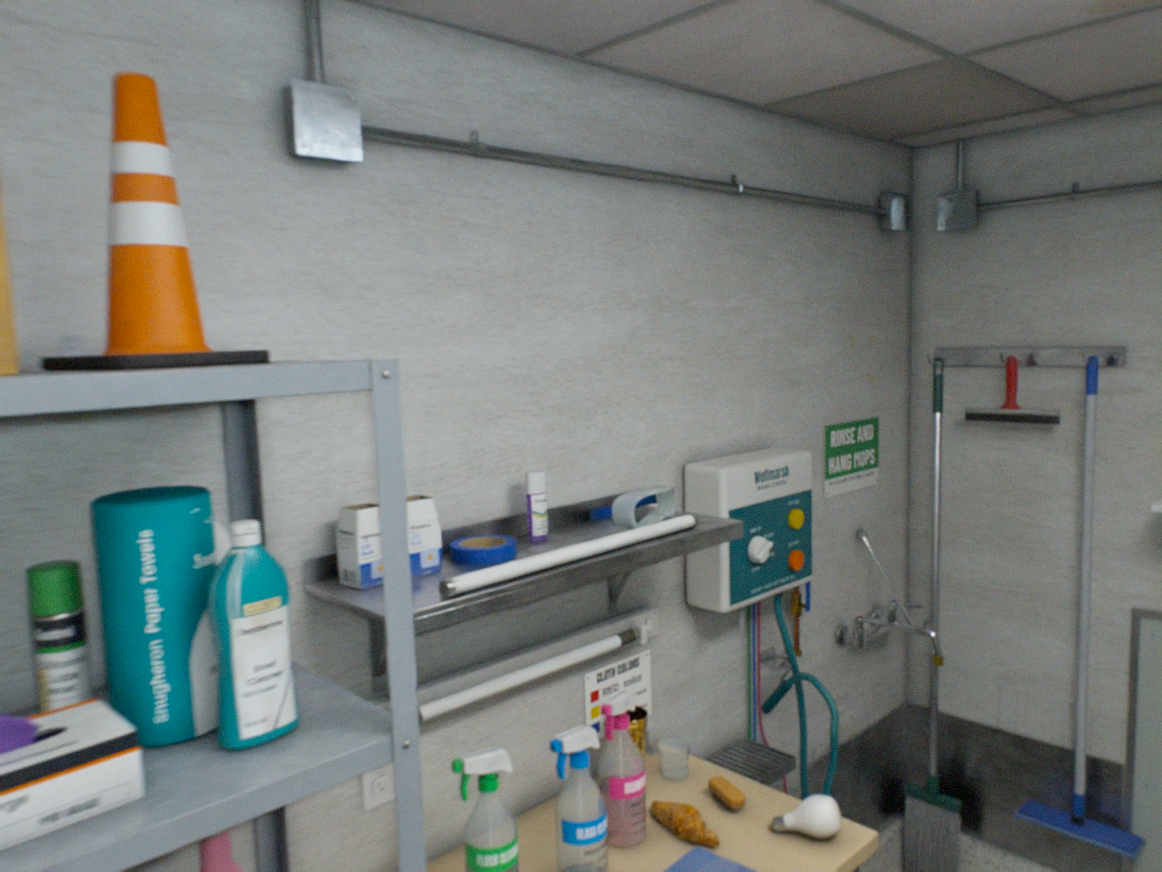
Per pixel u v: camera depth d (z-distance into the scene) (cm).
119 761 85.8
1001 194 246.0
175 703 98.5
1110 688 238.4
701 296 199.0
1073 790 247.4
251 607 95.9
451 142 147.5
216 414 125.8
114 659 97.9
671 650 199.2
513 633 166.6
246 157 126.5
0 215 79.8
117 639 97.3
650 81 183.3
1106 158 226.5
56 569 100.1
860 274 246.5
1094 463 228.3
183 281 98.7
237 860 131.9
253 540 97.2
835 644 249.3
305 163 132.7
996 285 249.5
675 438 195.7
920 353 267.6
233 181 125.5
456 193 151.7
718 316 203.7
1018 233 243.8
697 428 200.9
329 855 142.5
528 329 164.7
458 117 151.1
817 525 238.9
